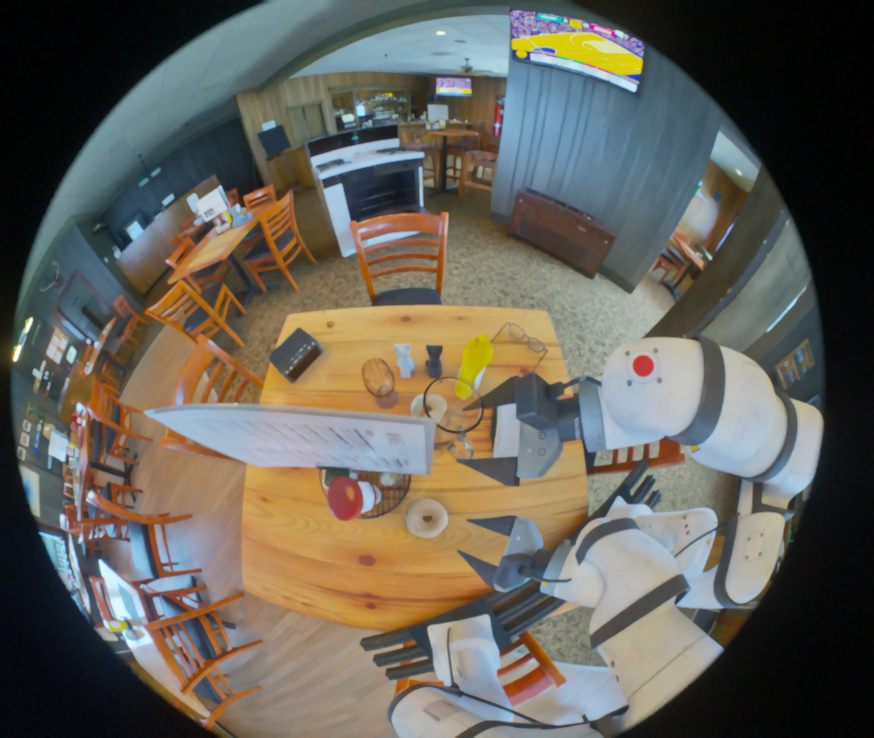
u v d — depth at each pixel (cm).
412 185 171.8
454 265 191.0
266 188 163.0
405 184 179.5
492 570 26.9
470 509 44.2
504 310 67.9
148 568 37.9
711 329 35.5
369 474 48.4
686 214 190.2
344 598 34.9
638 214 112.7
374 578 37.6
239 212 118.5
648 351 11.1
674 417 8.7
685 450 102.6
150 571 37.5
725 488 70.2
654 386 10.2
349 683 50.9
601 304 170.9
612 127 62.4
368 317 68.1
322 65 124.3
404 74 272.0
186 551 83.3
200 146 199.5
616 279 182.6
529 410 17.9
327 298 178.5
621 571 10.1
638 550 10.6
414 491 46.5
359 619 32.3
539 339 62.8
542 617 27.8
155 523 62.4
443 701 6.4
